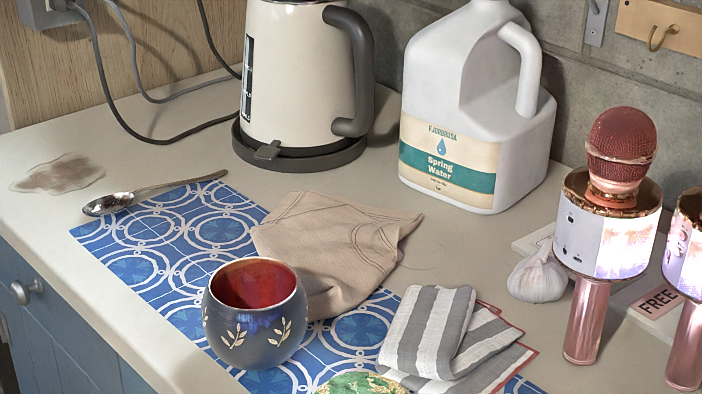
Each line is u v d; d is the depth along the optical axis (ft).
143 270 2.915
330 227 3.054
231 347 2.373
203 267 2.934
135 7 4.011
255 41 3.368
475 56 3.041
